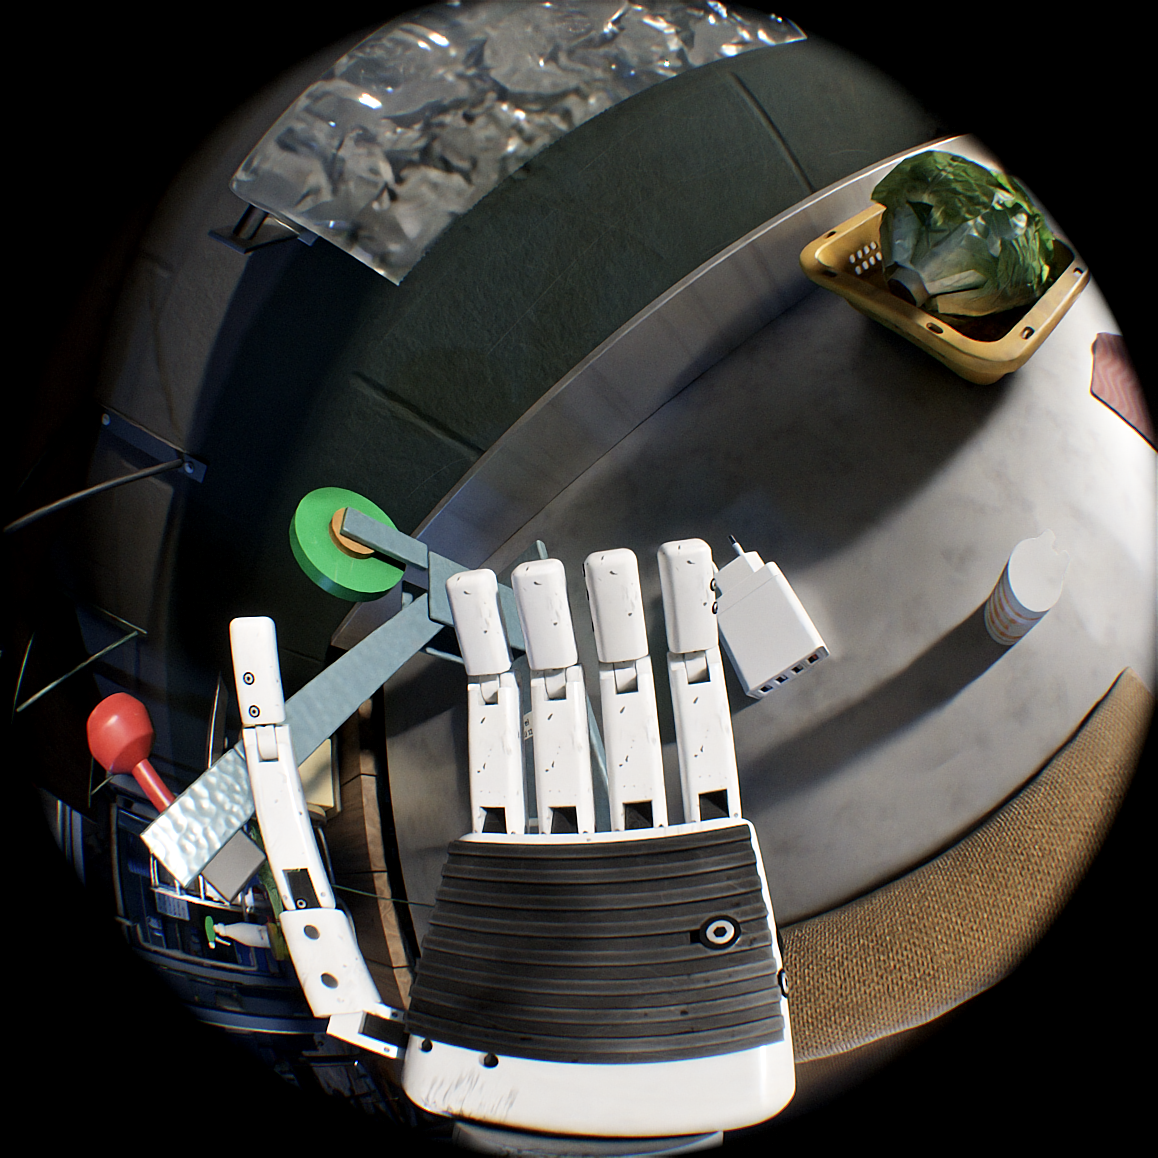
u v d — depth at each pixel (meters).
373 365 0.275
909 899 0.091
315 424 0.293
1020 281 0.098
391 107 0.087
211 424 0.248
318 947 0.054
